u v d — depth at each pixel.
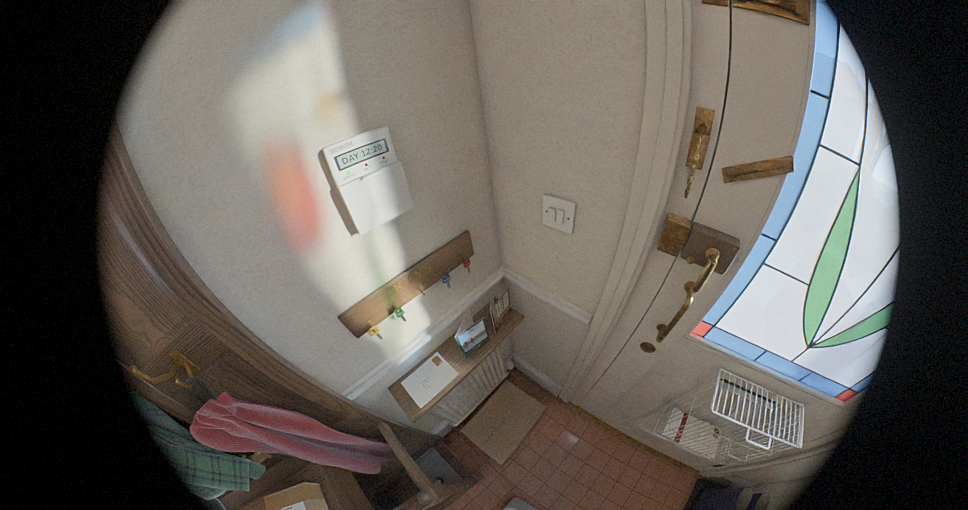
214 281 0.197
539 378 1.164
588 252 0.518
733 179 0.228
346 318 0.413
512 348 1.248
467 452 0.921
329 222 0.348
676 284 0.384
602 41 0.265
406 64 0.341
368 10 0.241
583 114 0.362
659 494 0.528
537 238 0.623
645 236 0.371
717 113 0.208
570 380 0.909
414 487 0.668
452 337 0.735
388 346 0.544
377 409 0.576
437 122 0.442
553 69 0.349
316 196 0.316
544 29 0.311
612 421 0.892
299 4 0.160
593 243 0.495
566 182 0.467
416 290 0.544
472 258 0.689
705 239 0.284
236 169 0.198
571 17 0.269
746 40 0.122
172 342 0.108
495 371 1.005
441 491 0.380
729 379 0.316
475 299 0.739
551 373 1.059
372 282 0.455
